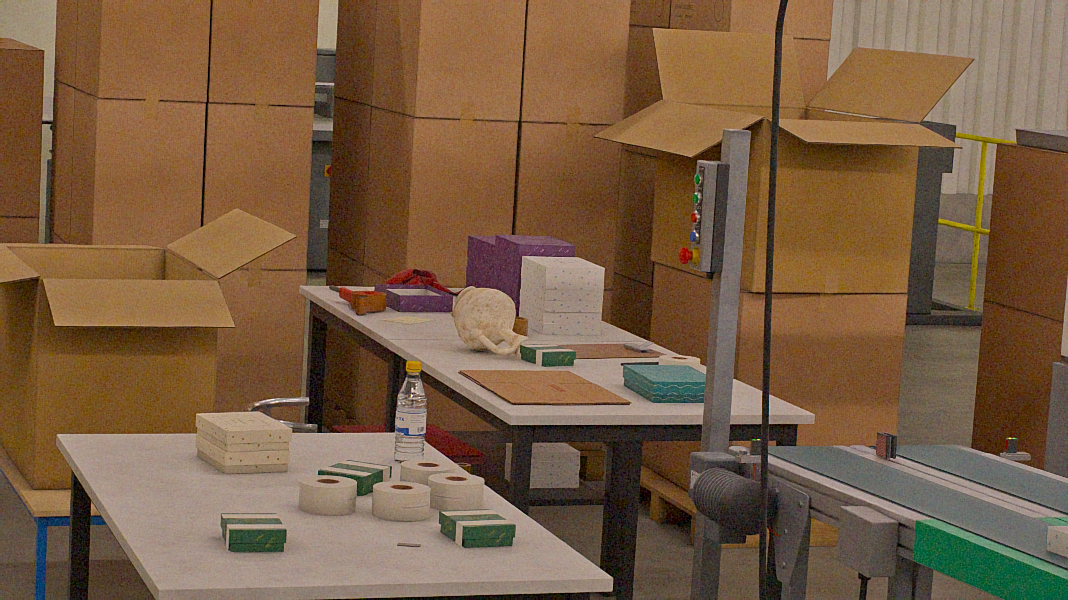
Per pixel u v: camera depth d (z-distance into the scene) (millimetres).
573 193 8574
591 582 4148
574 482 7184
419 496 4502
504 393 5917
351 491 4531
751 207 7698
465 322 6538
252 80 8550
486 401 5851
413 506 4497
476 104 8412
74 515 5091
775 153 4280
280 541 4201
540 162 8516
